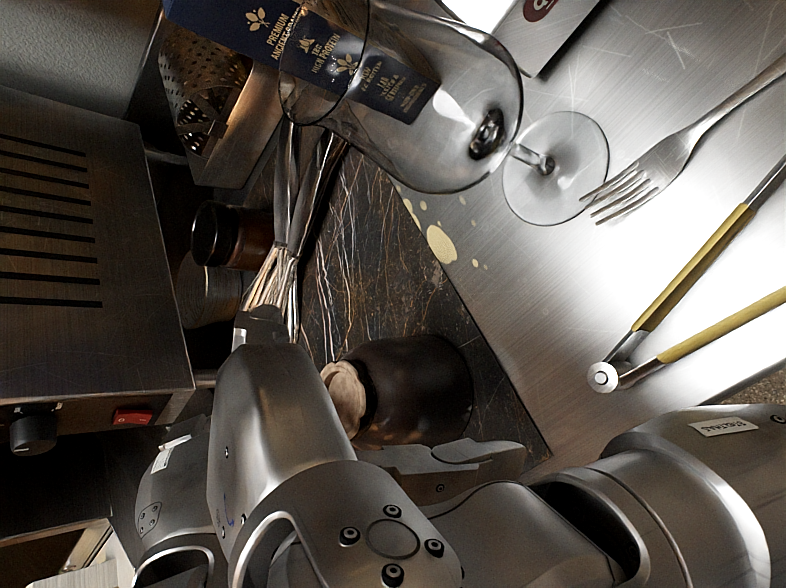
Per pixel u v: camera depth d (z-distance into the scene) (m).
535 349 0.319
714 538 0.140
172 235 0.829
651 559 0.129
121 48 0.702
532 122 0.332
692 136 0.250
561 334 0.307
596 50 0.302
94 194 0.566
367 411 0.302
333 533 0.117
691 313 0.254
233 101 0.549
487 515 0.138
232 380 0.184
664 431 0.173
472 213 0.364
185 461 0.309
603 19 0.300
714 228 0.249
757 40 0.240
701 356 0.249
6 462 0.638
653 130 0.274
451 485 0.187
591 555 0.124
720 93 0.251
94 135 0.630
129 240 0.553
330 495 0.130
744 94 0.235
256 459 0.154
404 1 0.436
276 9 0.287
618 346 0.256
